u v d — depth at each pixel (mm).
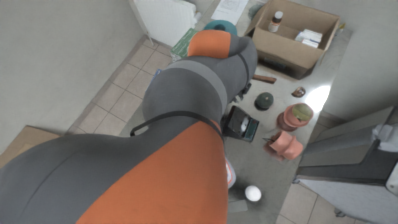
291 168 696
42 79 1326
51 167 125
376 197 808
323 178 1071
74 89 1600
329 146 1029
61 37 1306
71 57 1440
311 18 809
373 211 944
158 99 219
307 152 1259
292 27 895
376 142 746
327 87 789
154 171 123
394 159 732
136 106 1845
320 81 801
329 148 1023
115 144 146
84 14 1373
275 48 786
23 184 121
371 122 858
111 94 1919
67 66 1446
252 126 744
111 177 117
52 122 1561
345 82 1188
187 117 177
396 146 698
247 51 359
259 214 655
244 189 687
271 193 674
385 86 1063
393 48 866
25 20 1085
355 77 1116
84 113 1818
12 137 1331
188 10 1264
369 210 968
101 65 1736
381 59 940
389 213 844
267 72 839
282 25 913
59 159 131
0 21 994
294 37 884
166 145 144
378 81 1058
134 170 122
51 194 111
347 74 1127
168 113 183
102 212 102
